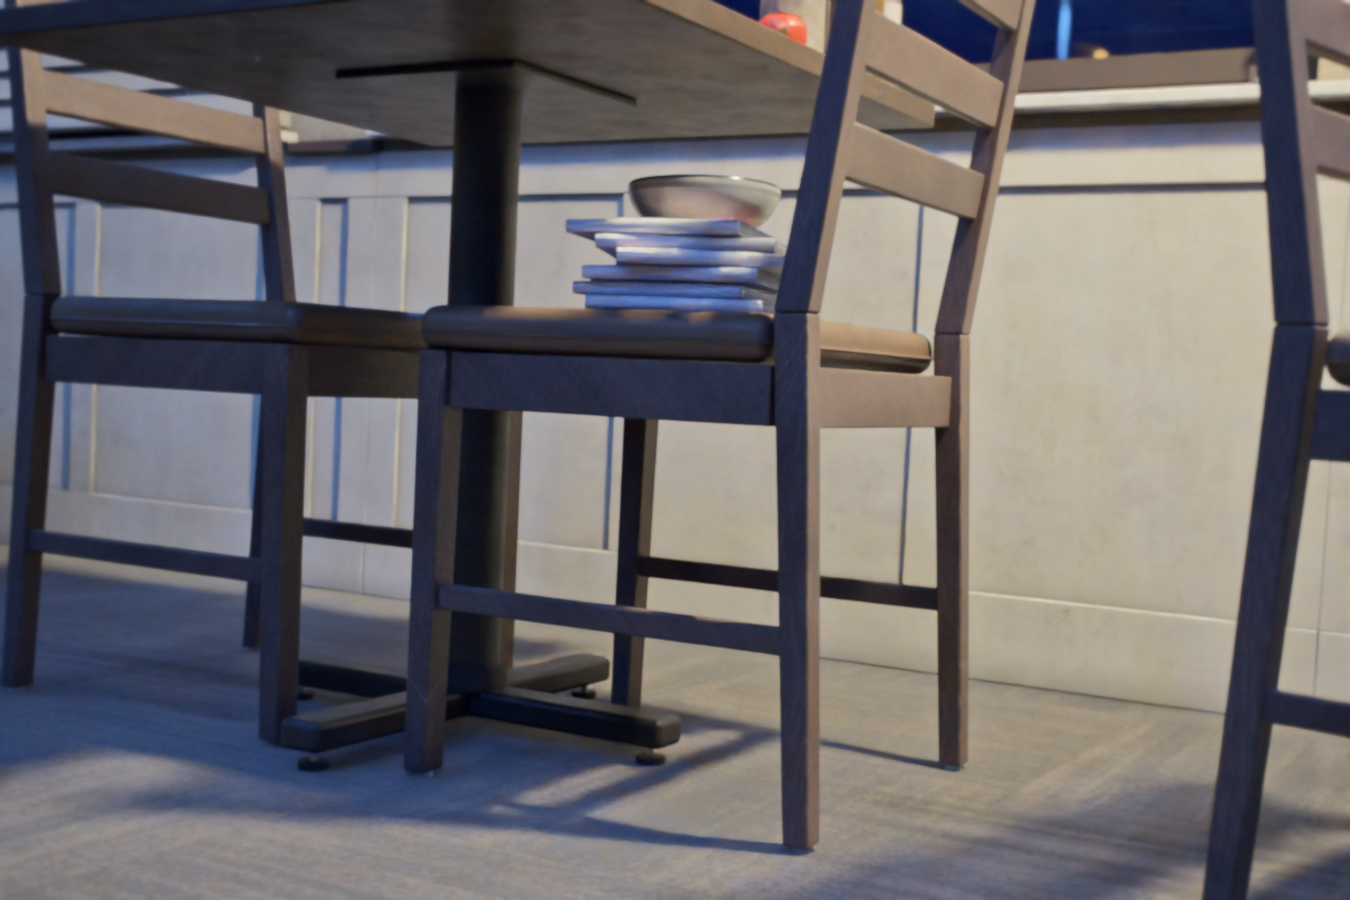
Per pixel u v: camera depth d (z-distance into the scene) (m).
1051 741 1.947
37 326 1.892
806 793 1.419
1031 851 1.473
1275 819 1.629
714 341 1.446
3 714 1.823
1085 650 2.257
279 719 1.726
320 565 2.954
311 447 2.965
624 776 1.677
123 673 2.089
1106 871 1.422
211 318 1.753
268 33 1.584
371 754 1.719
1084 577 2.266
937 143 2.344
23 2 1.900
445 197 2.800
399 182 2.838
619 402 1.505
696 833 1.479
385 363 1.844
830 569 2.459
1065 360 2.270
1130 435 2.228
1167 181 2.184
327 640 2.410
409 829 1.447
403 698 1.759
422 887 1.288
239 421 3.058
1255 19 1.233
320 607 2.731
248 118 2.210
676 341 1.466
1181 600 2.201
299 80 1.841
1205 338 2.174
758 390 1.434
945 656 1.767
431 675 1.618
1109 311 2.237
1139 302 2.216
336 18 1.500
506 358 1.565
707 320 1.455
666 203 1.651
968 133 2.321
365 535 2.175
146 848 1.355
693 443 2.571
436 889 1.285
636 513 1.949
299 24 1.535
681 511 2.586
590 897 1.283
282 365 1.700
